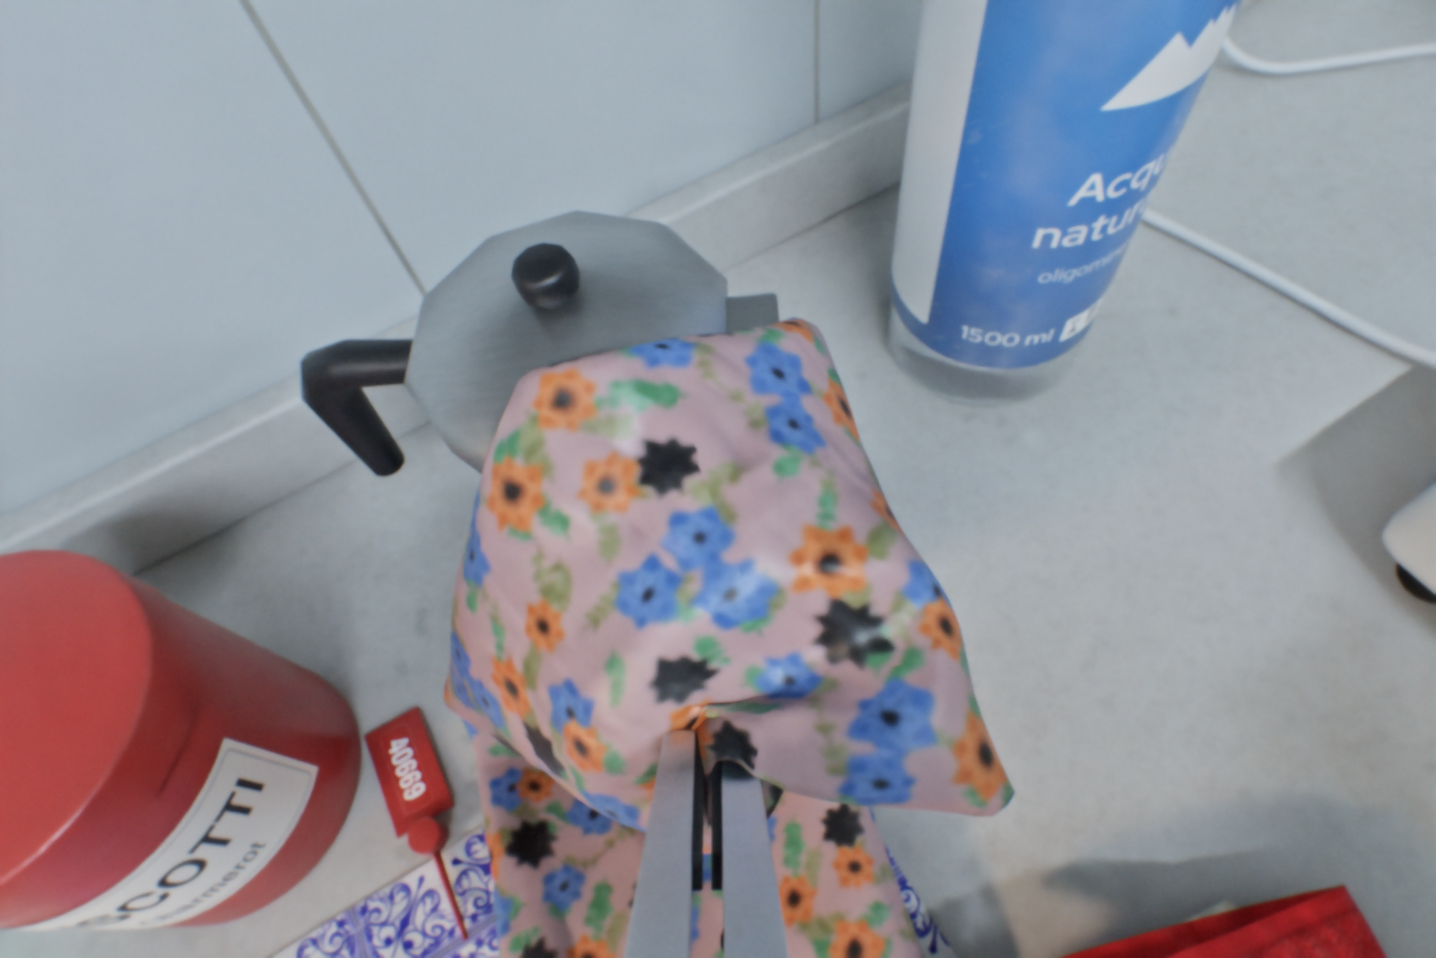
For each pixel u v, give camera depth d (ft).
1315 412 1.131
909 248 1.014
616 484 0.560
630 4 0.960
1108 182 0.810
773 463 0.555
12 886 0.593
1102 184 0.810
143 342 0.943
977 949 0.839
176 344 0.967
